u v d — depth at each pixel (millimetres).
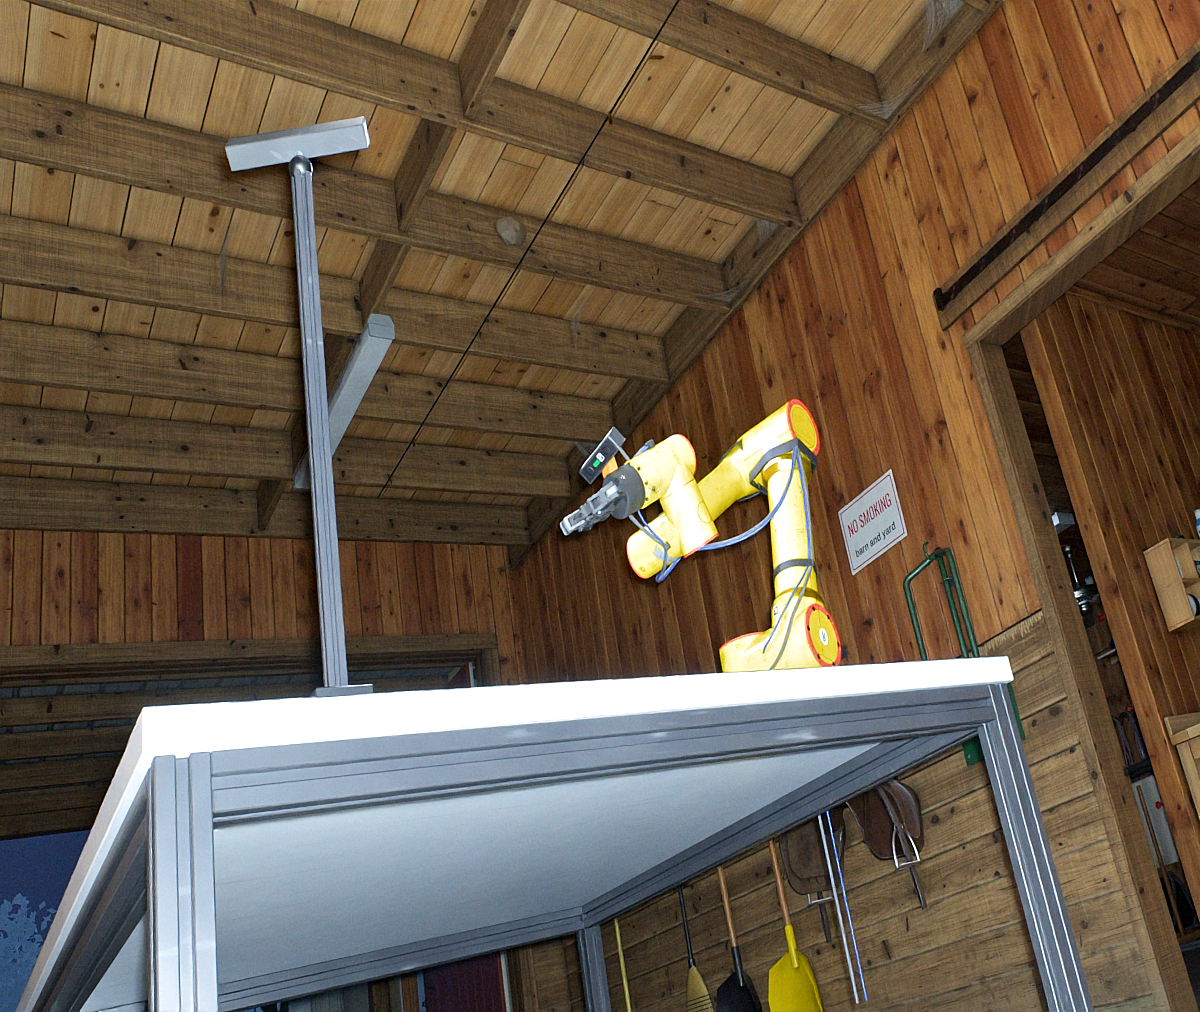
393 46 3734
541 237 4683
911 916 4210
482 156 4318
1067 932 1614
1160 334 6263
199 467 5233
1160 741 4729
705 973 5305
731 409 5321
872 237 4549
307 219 1273
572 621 6572
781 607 2111
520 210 4649
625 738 1269
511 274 5001
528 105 4043
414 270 4792
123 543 5801
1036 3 3898
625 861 2288
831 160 4725
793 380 4938
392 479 5857
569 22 3878
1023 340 5424
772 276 5103
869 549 4481
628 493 1908
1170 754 4689
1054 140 3808
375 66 3651
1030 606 3811
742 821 2217
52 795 7858
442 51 3834
